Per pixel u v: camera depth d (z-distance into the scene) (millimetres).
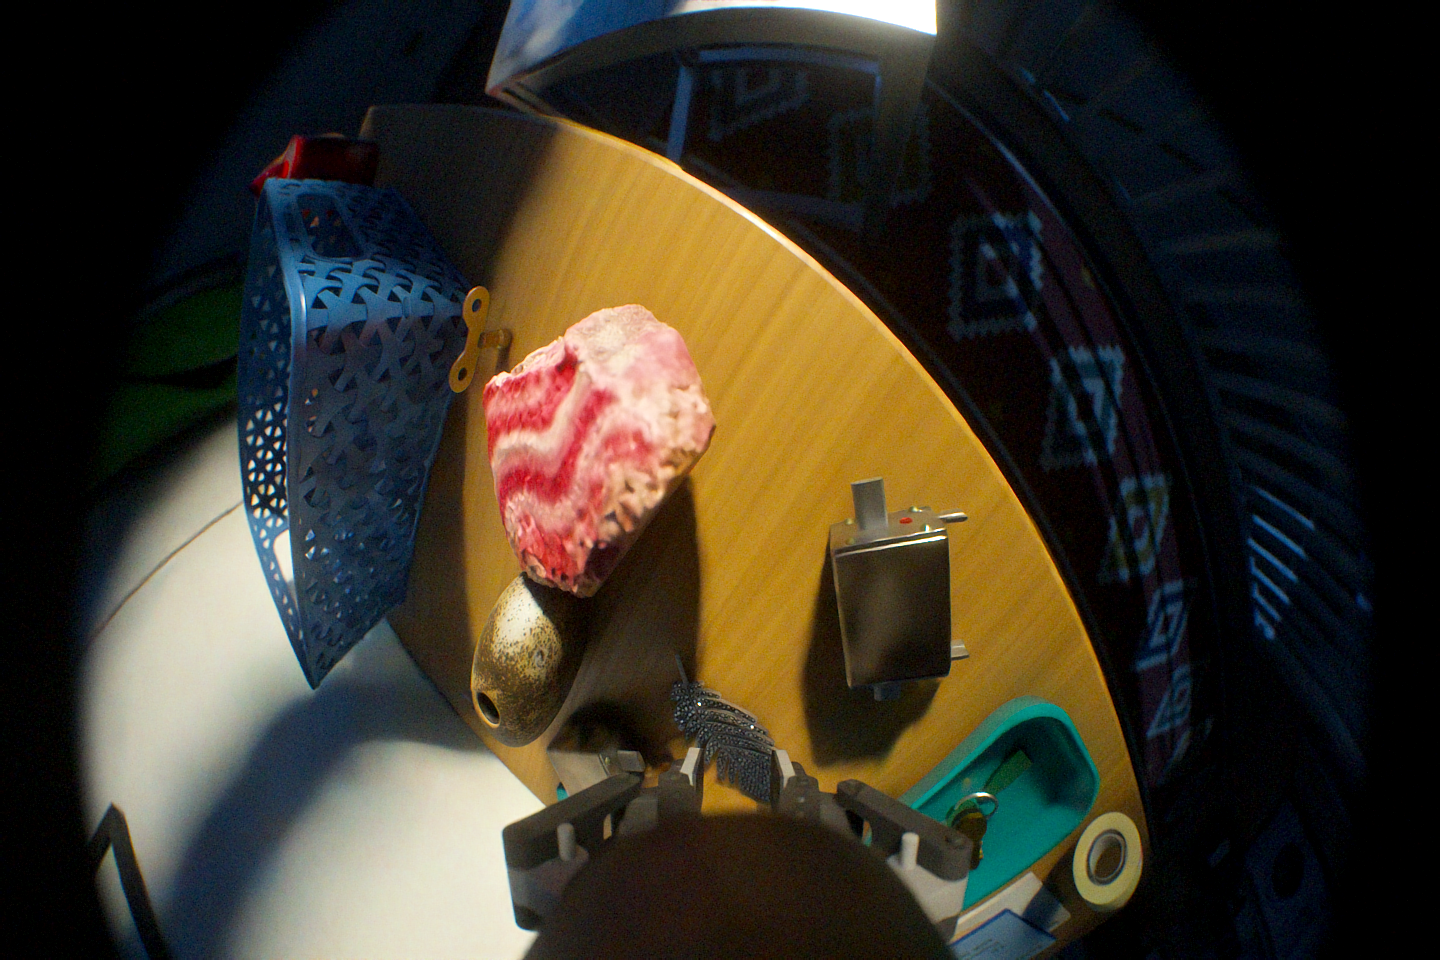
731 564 175
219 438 159
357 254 125
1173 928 1011
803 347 128
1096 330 472
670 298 131
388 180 104
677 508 171
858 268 641
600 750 217
